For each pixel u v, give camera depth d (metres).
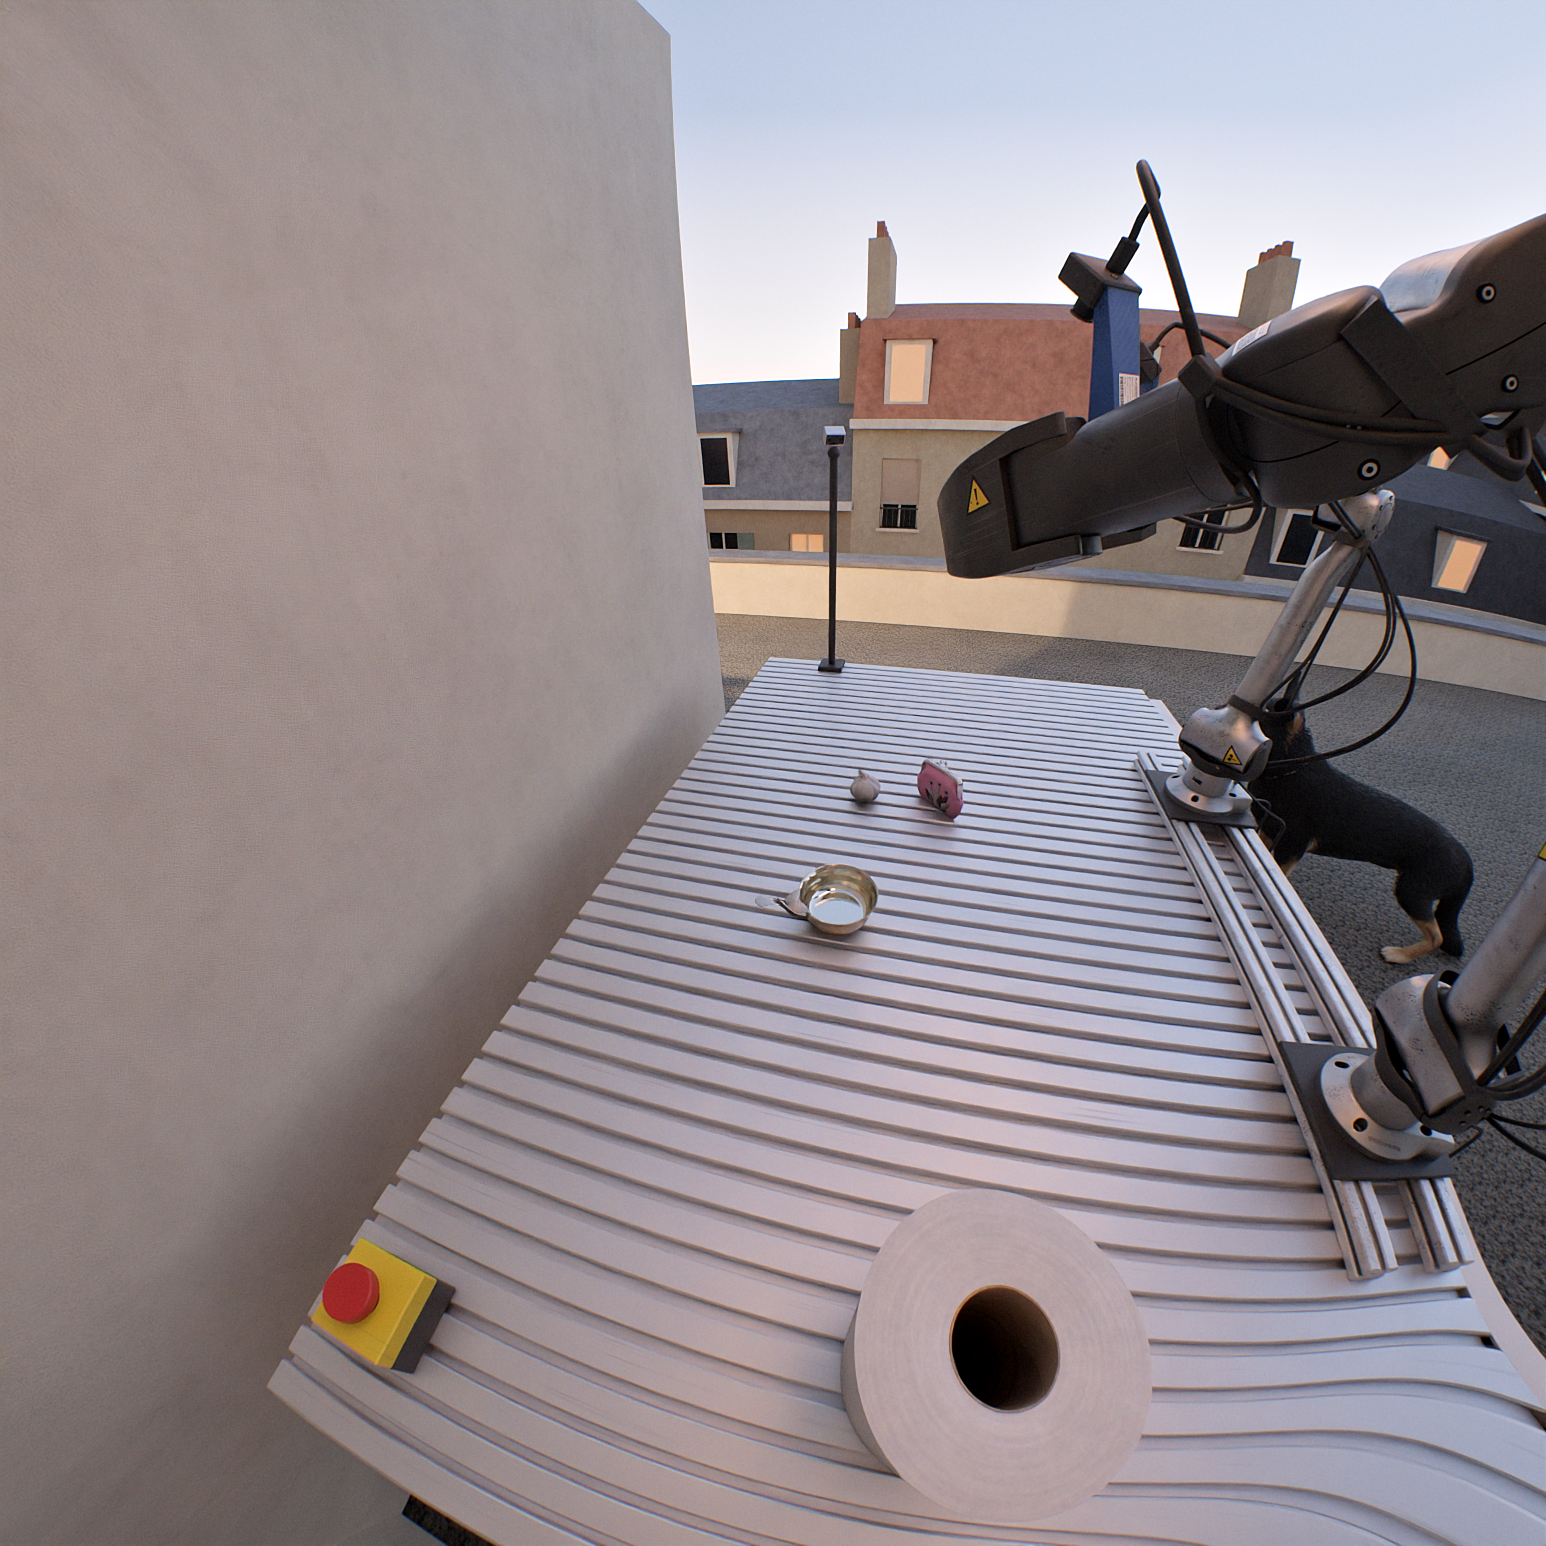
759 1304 0.344
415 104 0.419
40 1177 0.249
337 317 0.440
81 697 0.297
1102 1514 0.222
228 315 0.339
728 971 0.599
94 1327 0.271
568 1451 0.260
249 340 0.366
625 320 0.906
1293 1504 0.213
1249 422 0.190
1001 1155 0.438
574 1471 0.255
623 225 0.840
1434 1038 0.325
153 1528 0.310
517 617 0.776
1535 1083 0.195
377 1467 0.225
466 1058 0.755
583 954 0.611
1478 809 1.998
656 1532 0.223
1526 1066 1.044
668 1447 0.269
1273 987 0.521
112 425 0.276
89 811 0.310
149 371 0.291
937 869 0.727
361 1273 0.284
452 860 0.707
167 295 0.281
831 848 0.766
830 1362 0.315
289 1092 0.488
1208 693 2.983
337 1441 0.232
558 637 0.874
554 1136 0.441
